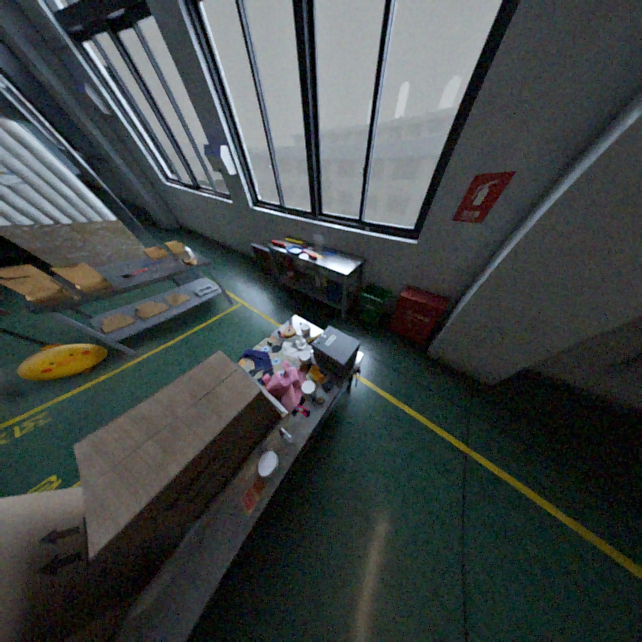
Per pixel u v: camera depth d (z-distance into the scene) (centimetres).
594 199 91.5
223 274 351.6
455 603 103.8
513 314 130.8
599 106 100.9
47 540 60.2
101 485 53.0
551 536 119.4
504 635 100.9
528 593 107.6
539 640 101.5
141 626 65.9
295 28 154.1
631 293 102.2
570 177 97.9
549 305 118.4
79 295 172.9
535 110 107.5
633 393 155.6
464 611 102.9
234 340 226.3
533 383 181.0
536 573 111.3
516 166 117.9
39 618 52.6
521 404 167.1
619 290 103.1
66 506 67.3
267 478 83.1
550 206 97.3
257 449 83.3
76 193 299.8
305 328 140.0
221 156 246.6
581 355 155.2
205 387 69.9
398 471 133.1
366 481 129.4
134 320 215.1
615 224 92.8
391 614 101.2
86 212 307.5
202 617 103.3
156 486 51.5
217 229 418.2
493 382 173.0
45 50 379.3
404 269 192.9
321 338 118.0
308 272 300.9
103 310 274.4
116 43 285.5
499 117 113.2
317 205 223.6
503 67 106.9
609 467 142.3
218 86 220.5
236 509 77.6
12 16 363.0
